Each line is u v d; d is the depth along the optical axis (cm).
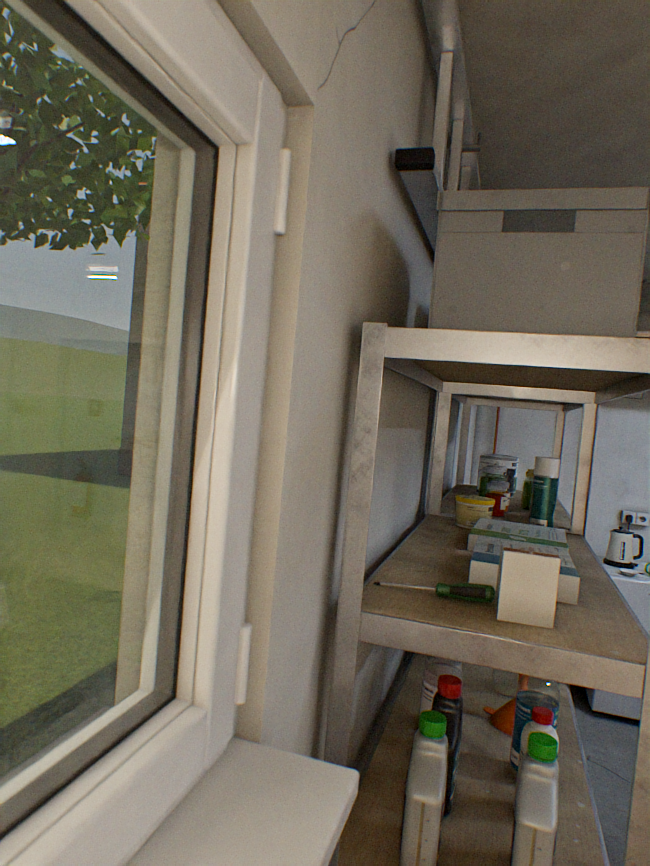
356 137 81.7
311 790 60.5
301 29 60.0
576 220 85.9
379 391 86.3
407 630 86.0
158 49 39.9
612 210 84.6
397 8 96.4
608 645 82.7
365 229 90.8
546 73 140.2
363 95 82.9
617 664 77.8
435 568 116.9
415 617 87.2
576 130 165.5
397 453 136.1
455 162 148.4
